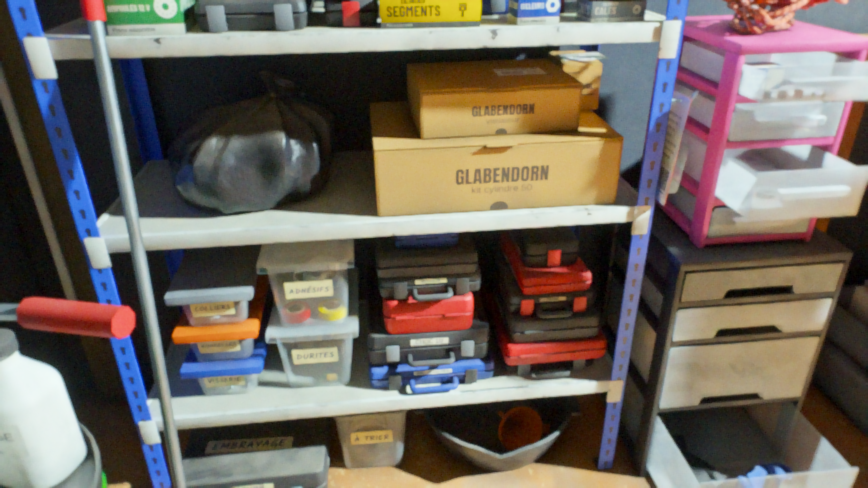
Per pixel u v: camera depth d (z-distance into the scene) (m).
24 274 1.612
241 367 1.376
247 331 1.335
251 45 1.042
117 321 0.467
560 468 1.600
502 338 1.463
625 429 1.685
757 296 1.355
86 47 1.015
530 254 1.406
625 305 1.370
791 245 1.352
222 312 1.328
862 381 1.654
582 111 1.379
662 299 1.382
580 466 1.605
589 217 1.263
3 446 0.760
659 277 1.426
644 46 1.583
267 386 1.463
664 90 1.157
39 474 0.783
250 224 1.212
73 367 1.813
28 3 0.975
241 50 1.043
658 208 1.526
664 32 1.107
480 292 1.696
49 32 1.066
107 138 1.532
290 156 1.211
